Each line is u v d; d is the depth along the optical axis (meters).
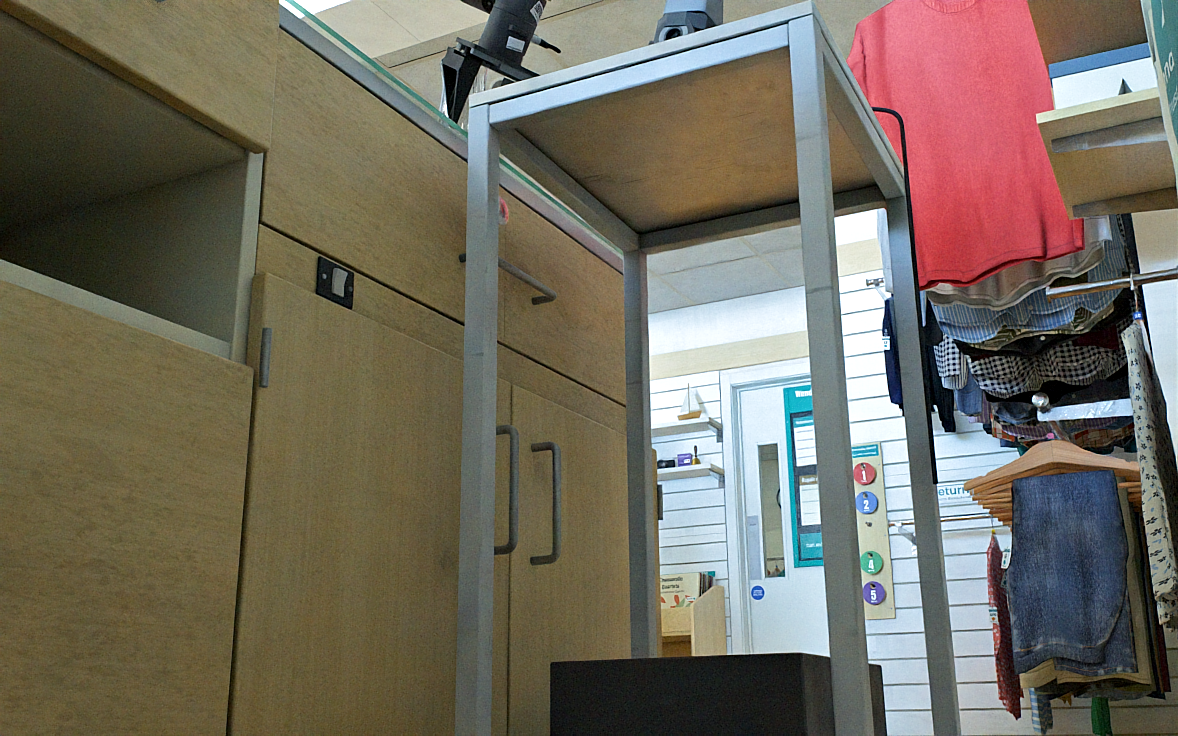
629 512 1.467
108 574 0.815
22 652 0.748
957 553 4.798
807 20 1.087
